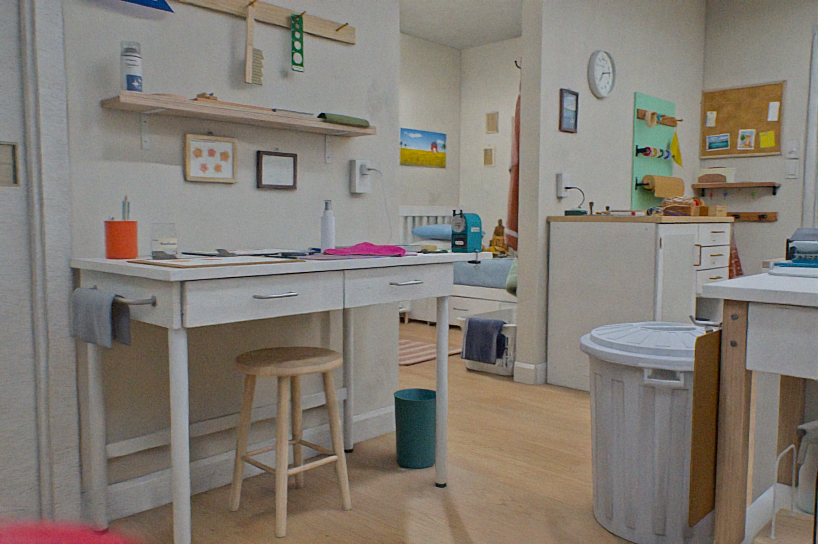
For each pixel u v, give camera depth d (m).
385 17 2.548
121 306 1.552
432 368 3.810
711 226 3.483
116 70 1.843
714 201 4.768
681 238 3.213
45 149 1.713
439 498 2.052
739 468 1.140
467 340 3.713
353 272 1.771
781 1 4.412
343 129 2.271
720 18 4.674
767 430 1.498
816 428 1.260
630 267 3.133
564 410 2.994
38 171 1.719
